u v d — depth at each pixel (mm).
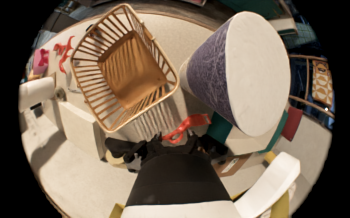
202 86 54
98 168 189
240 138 249
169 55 159
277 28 294
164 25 135
